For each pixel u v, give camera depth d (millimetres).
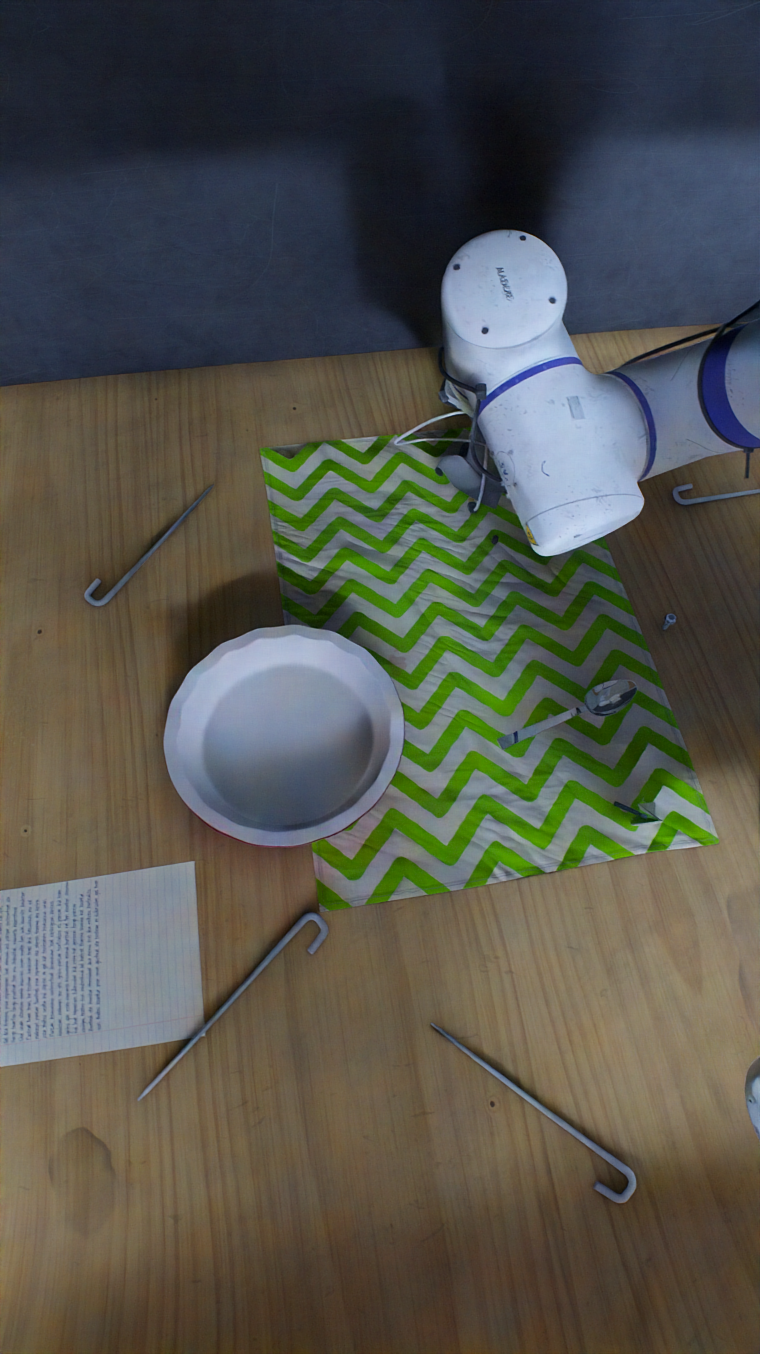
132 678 941
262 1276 664
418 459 1129
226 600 1000
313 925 812
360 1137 721
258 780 878
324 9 823
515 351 640
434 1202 697
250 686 935
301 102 901
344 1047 759
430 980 792
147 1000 771
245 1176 701
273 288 1109
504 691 952
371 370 1214
